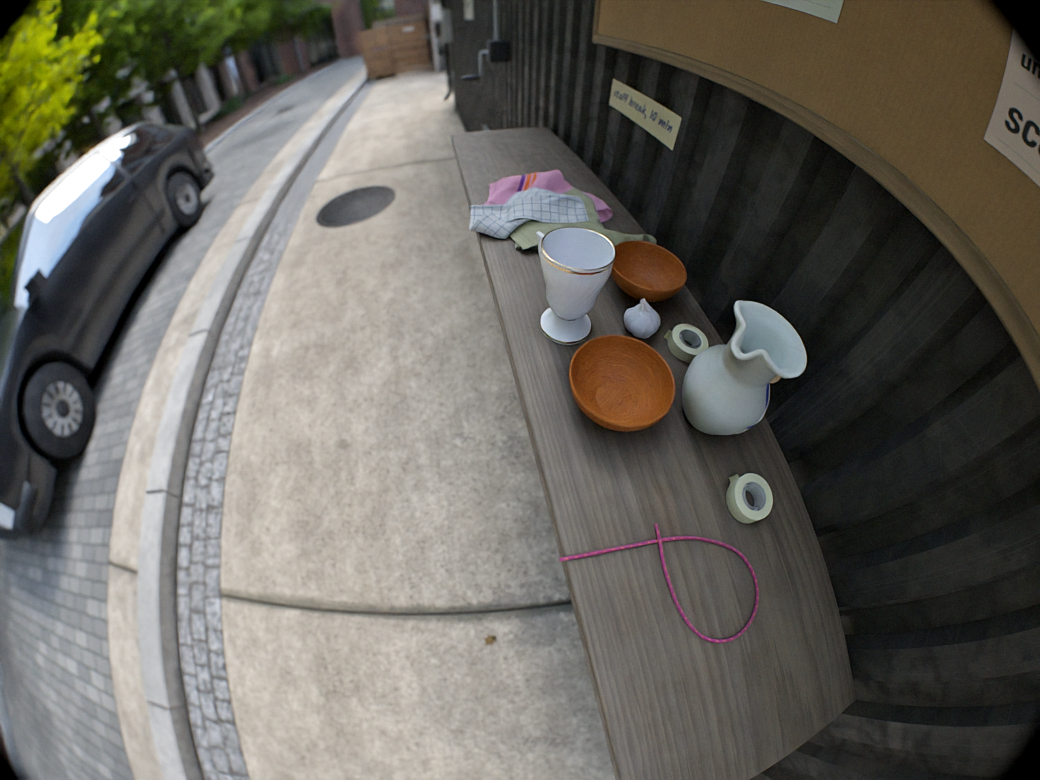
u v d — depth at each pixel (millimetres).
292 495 1272
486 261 546
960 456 134
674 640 272
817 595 275
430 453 1382
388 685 923
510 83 1201
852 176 192
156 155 1797
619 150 613
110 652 719
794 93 195
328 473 1329
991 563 83
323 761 725
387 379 1565
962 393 134
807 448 343
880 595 206
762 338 306
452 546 1196
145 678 648
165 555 1000
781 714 209
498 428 1440
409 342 1676
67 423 1122
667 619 284
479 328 1718
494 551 1189
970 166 66
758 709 219
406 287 1885
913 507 191
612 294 505
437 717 872
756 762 183
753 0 161
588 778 739
